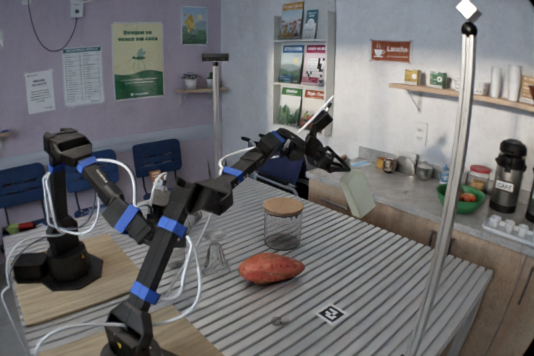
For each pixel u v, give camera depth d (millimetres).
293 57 2464
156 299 614
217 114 1702
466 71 483
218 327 831
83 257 974
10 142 2225
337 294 956
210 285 999
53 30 2227
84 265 977
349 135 2264
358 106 2165
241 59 2974
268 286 997
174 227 637
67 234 962
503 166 1335
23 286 901
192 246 632
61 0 2195
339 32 2154
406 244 1212
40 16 2130
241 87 3048
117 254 1122
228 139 3350
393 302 908
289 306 911
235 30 2962
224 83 3233
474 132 1620
